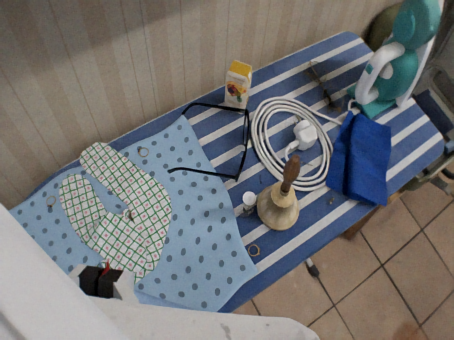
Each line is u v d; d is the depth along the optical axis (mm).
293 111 744
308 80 793
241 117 736
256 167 687
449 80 1320
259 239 626
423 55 656
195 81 777
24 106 557
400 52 650
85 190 640
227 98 709
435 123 1285
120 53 601
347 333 1395
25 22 453
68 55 539
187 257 602
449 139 1287
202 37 687
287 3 748
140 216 625
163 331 116
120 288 159
